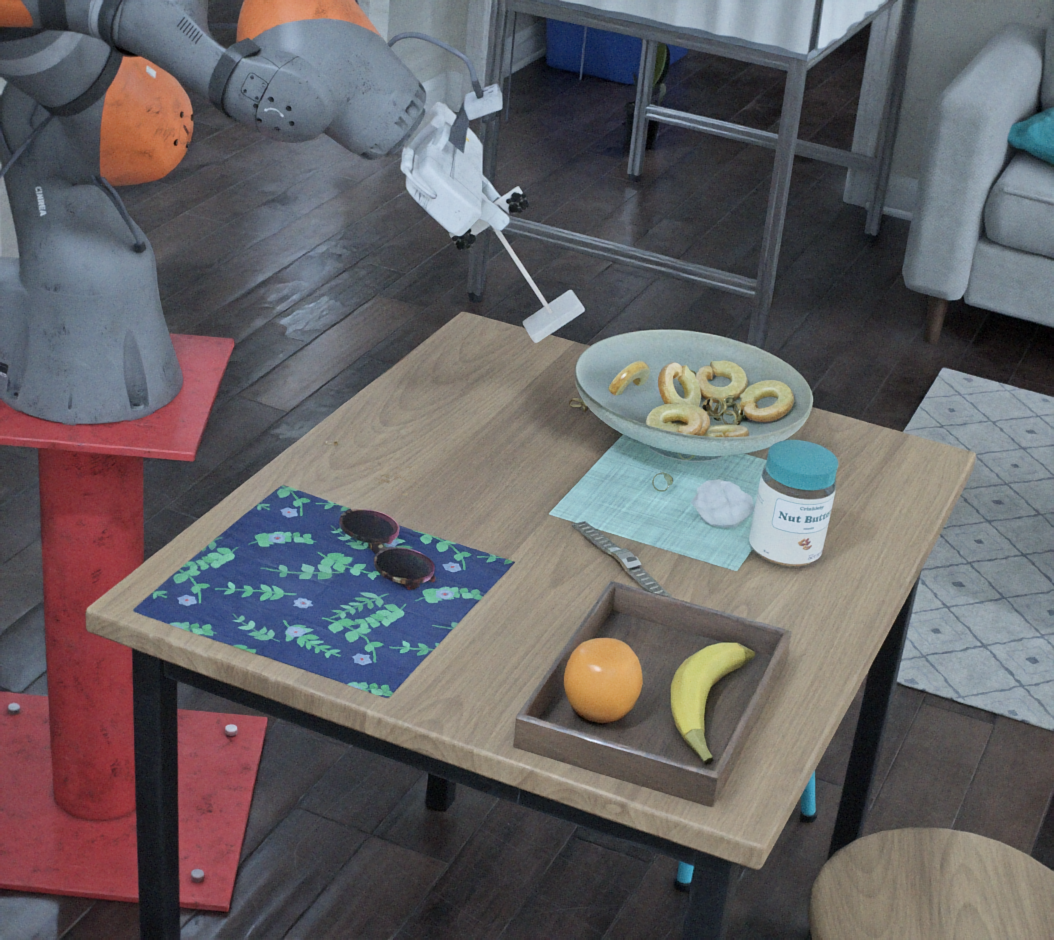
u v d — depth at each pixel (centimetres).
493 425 228.5
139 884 205.0
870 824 291.5
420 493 212.8
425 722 176.2
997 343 456.3
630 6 400.2
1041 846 289.9
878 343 449.1
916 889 208.4
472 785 180.6
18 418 237.5
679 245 490.4
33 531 342.0
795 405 228.2
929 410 419.1
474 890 270.3
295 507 207.4
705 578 202.8
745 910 271.7
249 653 183.0
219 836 273.1
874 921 203.0
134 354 239.2
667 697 182.4
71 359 235.5
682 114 515.0
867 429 237.0
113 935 254.5
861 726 249.3
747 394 228.9
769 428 226.0
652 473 221.6
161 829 200.1
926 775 303.7
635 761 169.9
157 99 222.3
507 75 602.3
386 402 231.1
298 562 197.8
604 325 442.9
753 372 235.5
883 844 214.3
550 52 611.7
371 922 262.4
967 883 209.9
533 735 172.7
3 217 405.0
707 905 174.0
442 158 193.6
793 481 201.1
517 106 576.5
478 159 202.2
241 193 494.2
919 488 224.8
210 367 254.7
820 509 202.8
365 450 220.2
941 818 294.2
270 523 204.0
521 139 550.4
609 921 267.2
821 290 473.7
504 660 186.1
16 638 312.6
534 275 464.5
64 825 271.3
